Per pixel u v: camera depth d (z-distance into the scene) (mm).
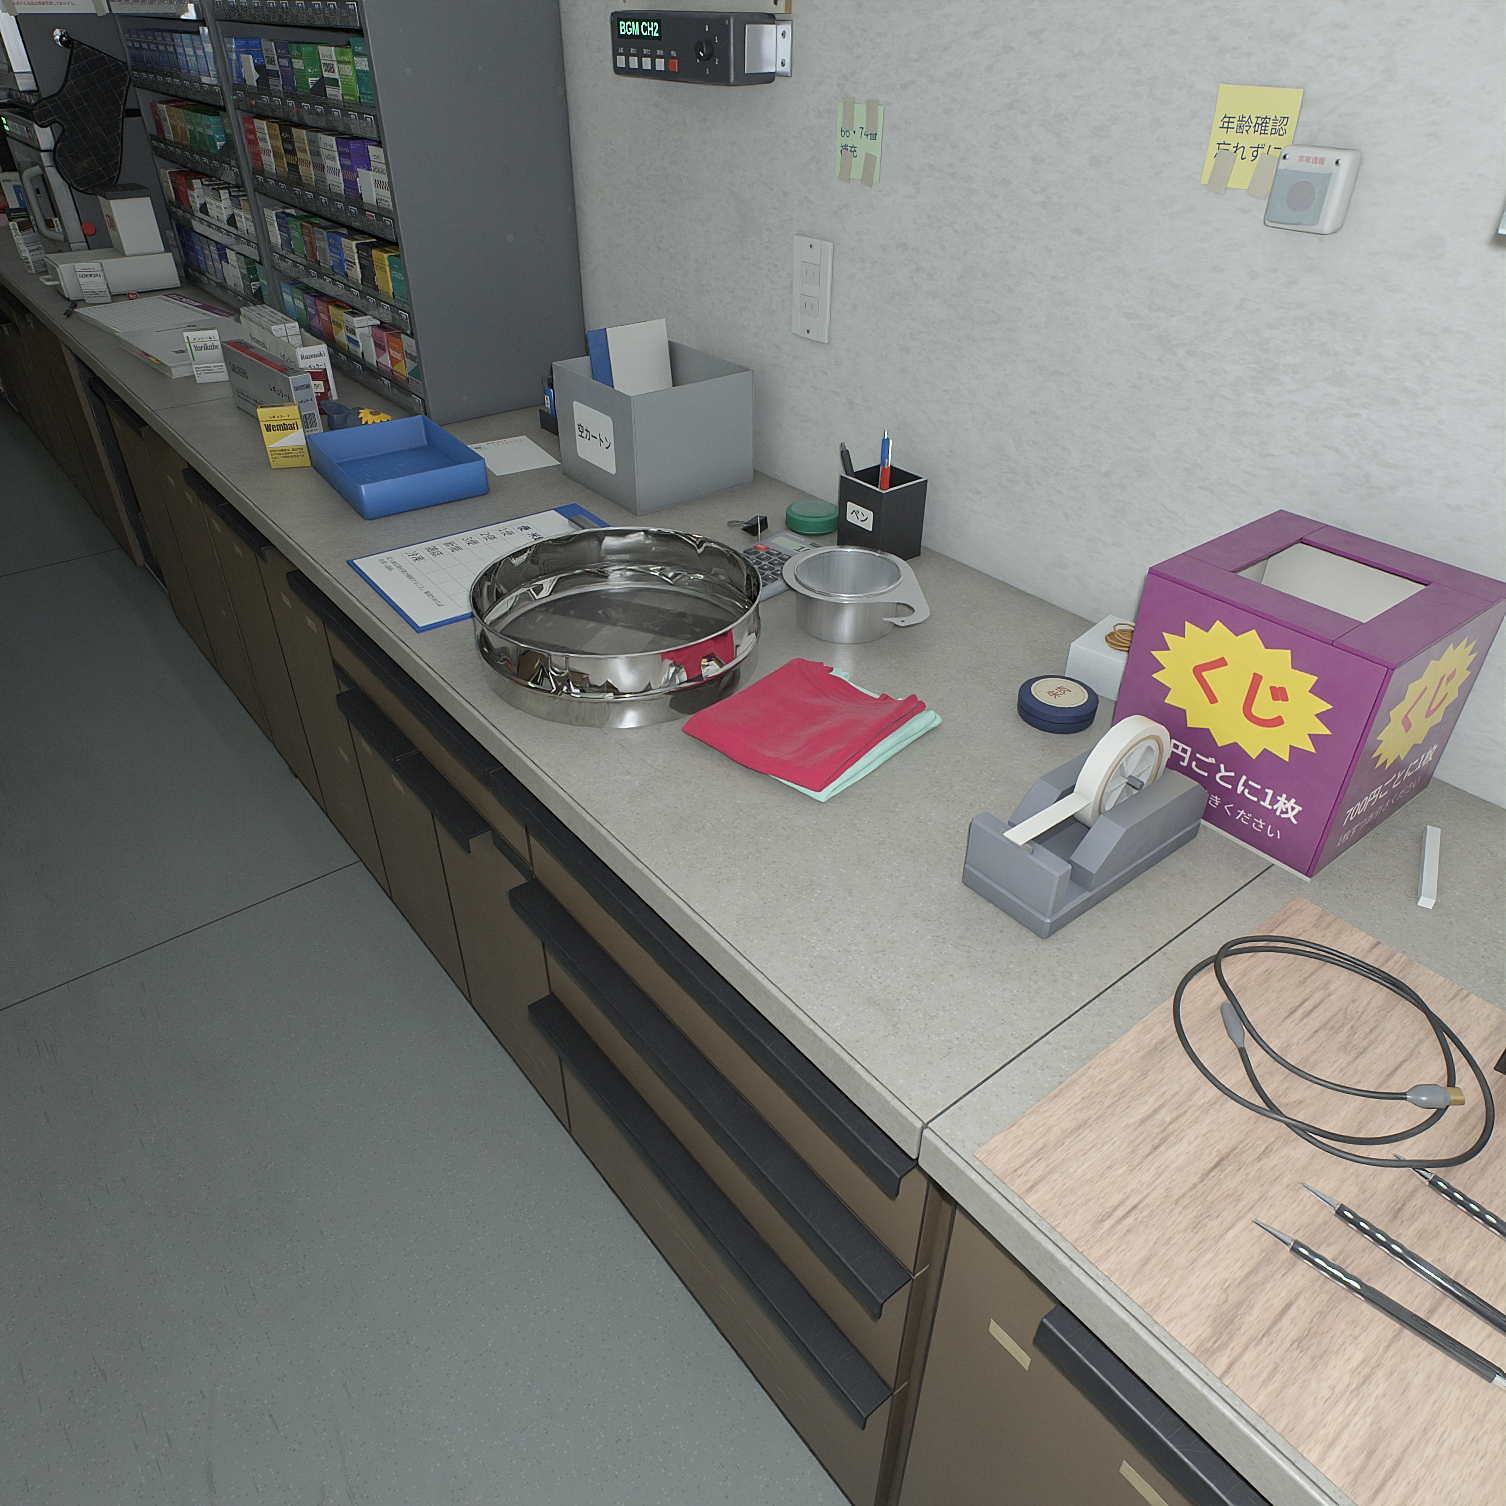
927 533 1385
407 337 1725
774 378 1513
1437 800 955
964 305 1213
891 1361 919
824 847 899
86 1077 1658
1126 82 983
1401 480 920
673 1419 1264
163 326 2197
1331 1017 750
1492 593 842
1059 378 1149
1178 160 971
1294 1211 630
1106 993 768
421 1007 1776
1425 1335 565
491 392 1799
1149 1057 721
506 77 1591
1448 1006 759
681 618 1228
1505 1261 605
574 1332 1345
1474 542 893
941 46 1119
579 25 1575
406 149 1552
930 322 1259
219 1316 1360
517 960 1383
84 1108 1612
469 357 1749
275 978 1827
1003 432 1233
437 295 1672
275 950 1880
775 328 1474
